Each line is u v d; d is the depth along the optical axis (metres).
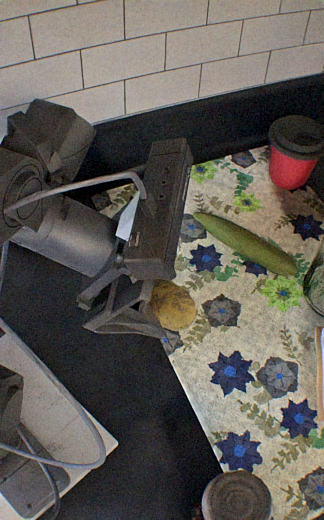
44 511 0.527
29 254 0.741
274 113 0.860
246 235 0.709
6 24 0.587
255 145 0.880
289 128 0.744
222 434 0.579
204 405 0.601
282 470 0.550
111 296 0.459
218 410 0.596
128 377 0.628
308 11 0.738
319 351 0.600
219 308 0.681
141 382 0.624
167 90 0.766
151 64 0.717
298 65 0.823
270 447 0.567
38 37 0.618
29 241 0.436
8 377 0.460
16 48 0.618
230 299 0.689
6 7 0.569
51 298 0.697
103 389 0.618
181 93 0.781
